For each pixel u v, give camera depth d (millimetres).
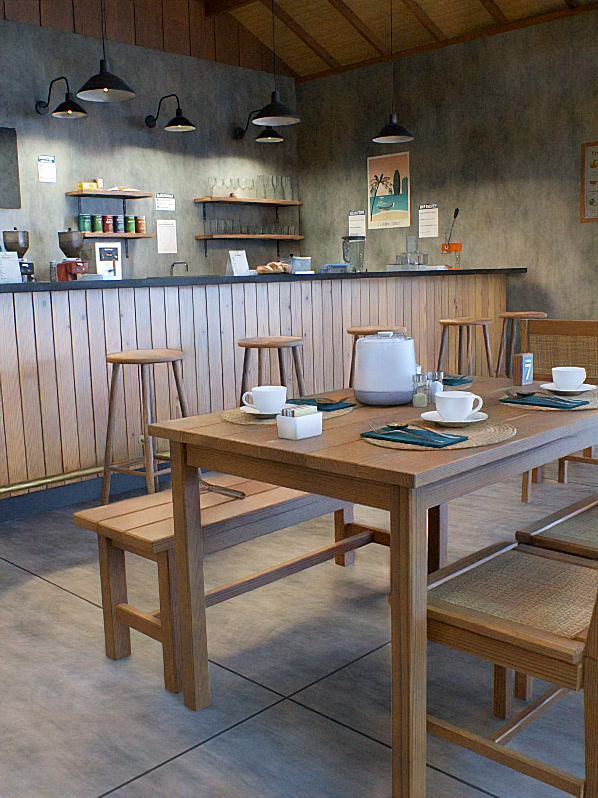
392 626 1555
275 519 2389
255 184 8078
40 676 2282
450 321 5357
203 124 7553
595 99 6196
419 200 7460
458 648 1559
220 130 7703
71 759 1877
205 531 2161
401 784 1591
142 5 6966
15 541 3486
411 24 7076
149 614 2289
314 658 2351
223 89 7683
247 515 2265
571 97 6327
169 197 7350
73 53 6549
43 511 3921
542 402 2058
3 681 2256
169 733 1979
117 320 4124
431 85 7207
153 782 1783
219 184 7753
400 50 7487
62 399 3942
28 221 6411
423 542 1524
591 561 1800
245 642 2467
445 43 7044
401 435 1696
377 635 2488
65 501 4002
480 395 2284
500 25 6635
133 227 6886
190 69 7390
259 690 2177
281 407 1998
